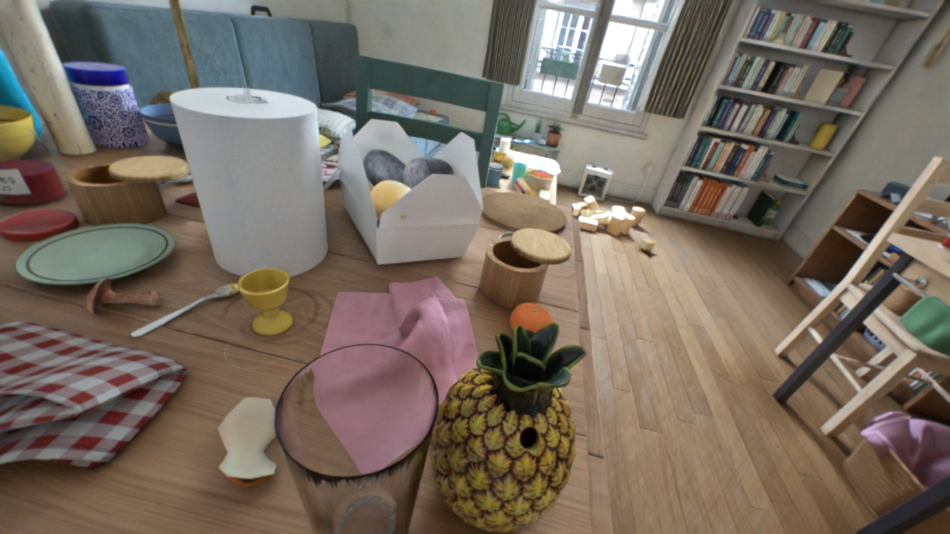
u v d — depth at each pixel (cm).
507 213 75.2
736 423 137.4
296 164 42.6
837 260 226.3
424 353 38.3
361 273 52.2
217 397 33.4
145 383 29.9
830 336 133.0
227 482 27.9
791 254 284.9
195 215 57.7
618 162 316.4
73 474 26.8
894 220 135.9
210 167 39.8
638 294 201.0
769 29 242.3
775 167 294.9
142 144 76.1
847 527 111.0
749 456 126.3
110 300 38.9
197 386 34.0
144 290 42.8
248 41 179.0
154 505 26.0
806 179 285.4
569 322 50.7
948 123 204.6
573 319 51.4
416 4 282.0
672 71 261.6
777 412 145.3
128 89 71.4
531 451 22.1
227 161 38.8
